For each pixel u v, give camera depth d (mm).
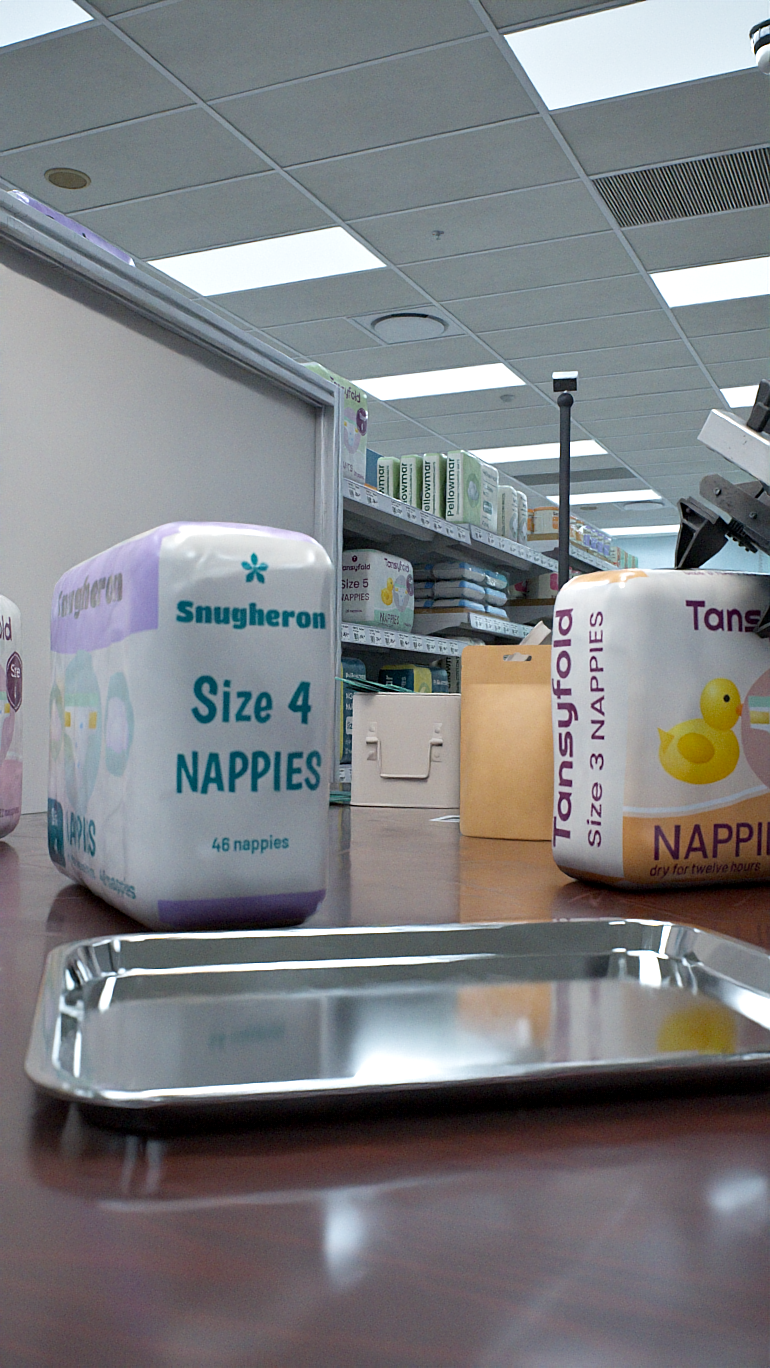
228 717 665
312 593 691
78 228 1773
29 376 1435
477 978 575
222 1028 479
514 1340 246
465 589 3298
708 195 5281
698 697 864
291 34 4060
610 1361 238
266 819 675
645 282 6354
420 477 3355
